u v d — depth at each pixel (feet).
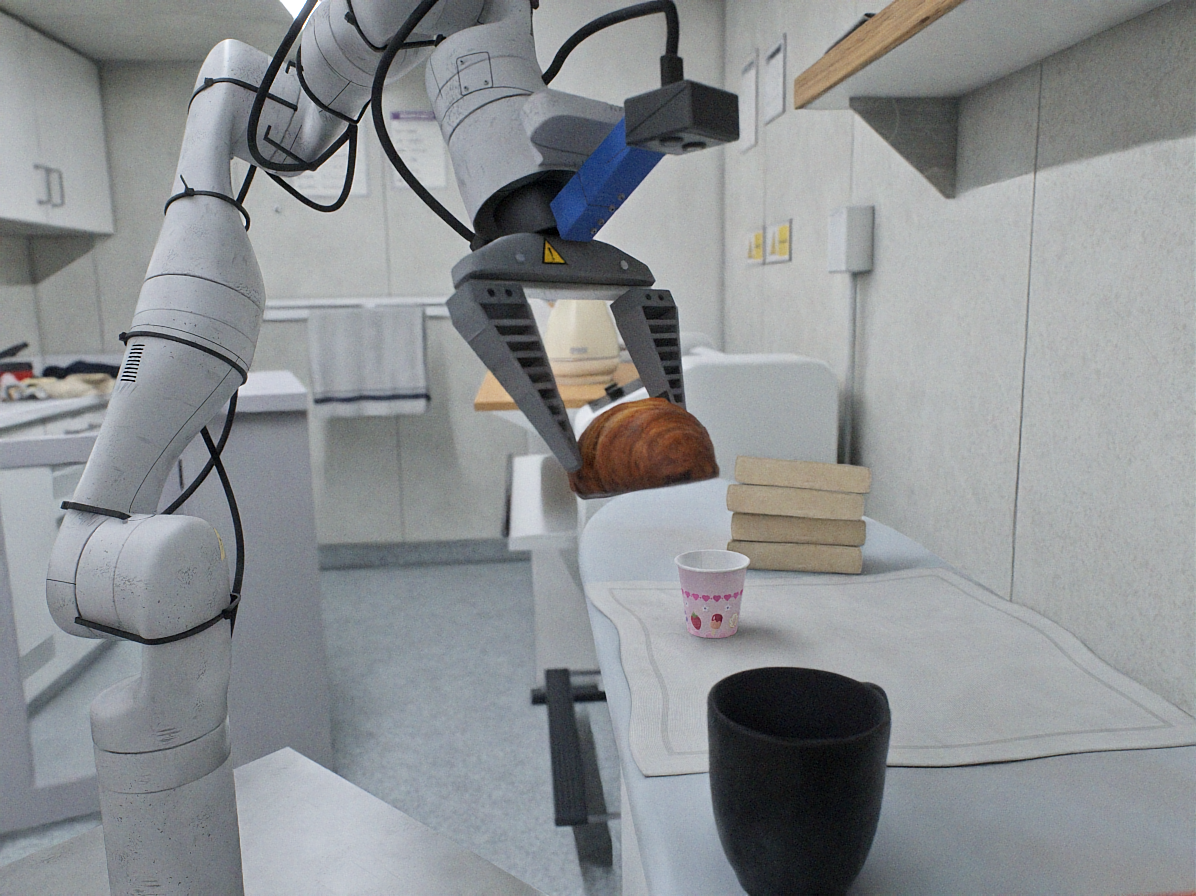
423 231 12.793
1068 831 1.633
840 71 3.609
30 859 2.654
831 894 1.415
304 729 7.309
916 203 4.493
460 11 1.842
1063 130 3.268
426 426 13.235
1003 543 3.773
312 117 2.525
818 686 1.592
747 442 5.189
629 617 2.741
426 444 13.277
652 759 1.904
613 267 1.776
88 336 12.643
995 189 3.746
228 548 6.897
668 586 3.024
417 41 1.979
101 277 12.533
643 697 2.199
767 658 2.419
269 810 2.885
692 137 1.466
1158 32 2.771
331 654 10.229
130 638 2.043
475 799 7.230
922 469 4.522
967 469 4.060
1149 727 2.004
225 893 2.270
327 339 11.741
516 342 1.541
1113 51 2.982
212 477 6.783
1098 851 1.574
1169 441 2.781
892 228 4.791
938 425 4.331
